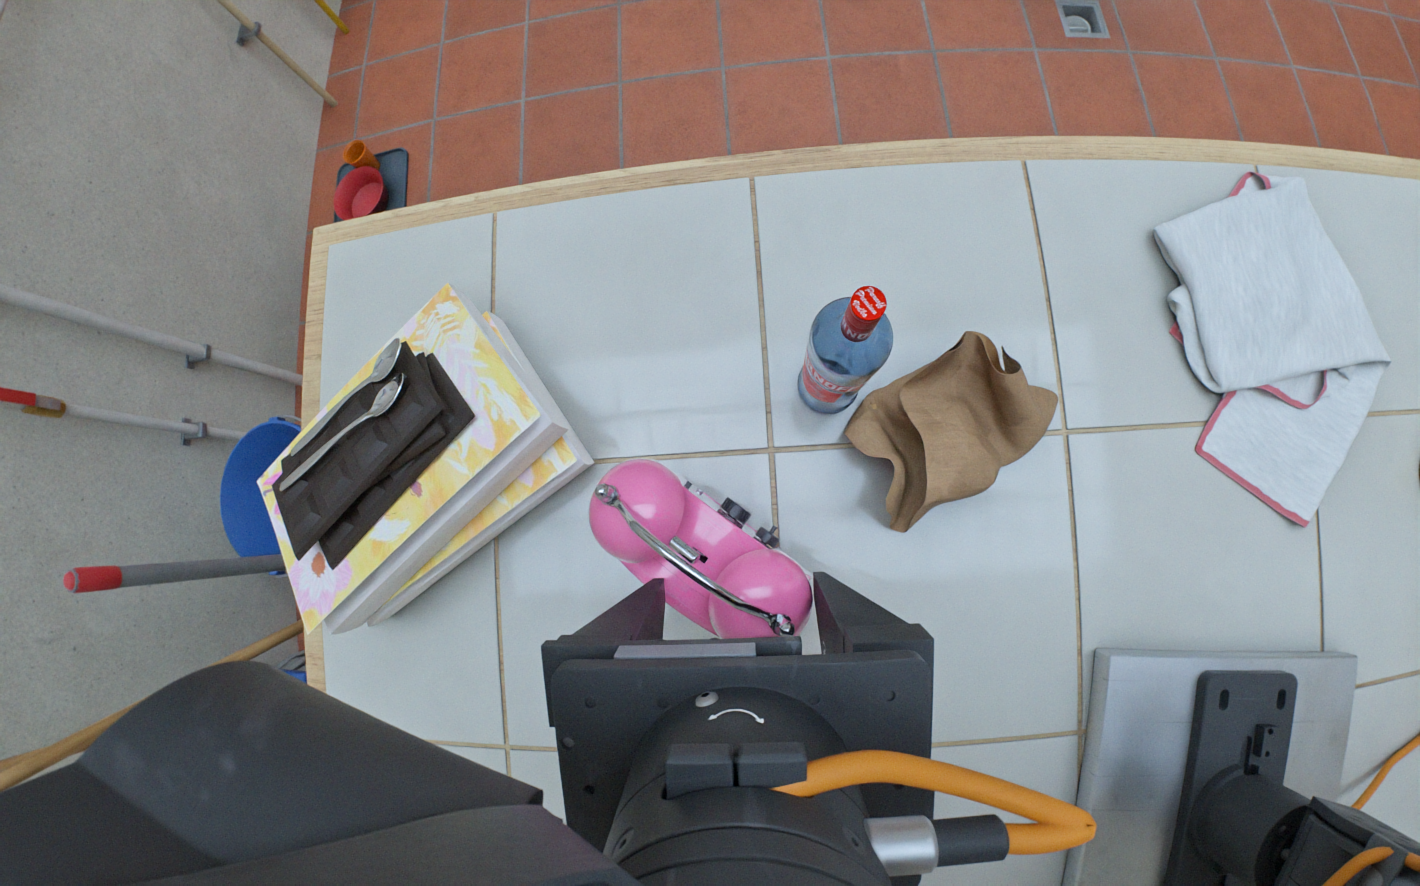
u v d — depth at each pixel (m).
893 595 0.351
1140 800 0.303
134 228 0.852
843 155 0.379
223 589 1.040
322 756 0.067
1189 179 0.343
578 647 0.160
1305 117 1.016
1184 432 0.333
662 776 0.110
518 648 0.379
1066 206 0.354
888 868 0.096
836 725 0.140
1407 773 0.287
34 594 0.667
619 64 1.236
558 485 0.361
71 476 0.743
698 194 0.387
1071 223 0.353
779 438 0.368
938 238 0.364
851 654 0.143
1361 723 0.298
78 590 0.398
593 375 0.387
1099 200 0.351
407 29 1.331
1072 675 0.332
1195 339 0.327
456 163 1.270
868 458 0.359
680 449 0.375
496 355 0.319
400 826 0.061
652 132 1.211
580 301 0.392
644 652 0.153
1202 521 0.327
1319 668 0.292
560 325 0.393
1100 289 0.347
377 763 0.070
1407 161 0.318
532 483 0.344
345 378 0.413
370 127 1.316
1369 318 0.304
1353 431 0.307
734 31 1.207
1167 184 0.345
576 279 0.394
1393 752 0.291
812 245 0.374
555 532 0.382
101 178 0.776
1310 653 0.302
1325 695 0.290
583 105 1.239
